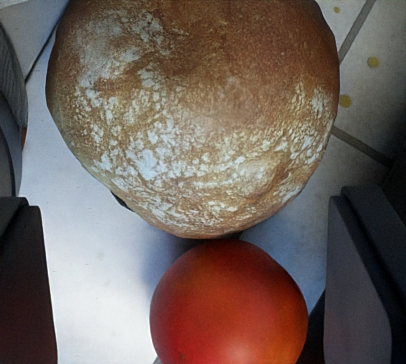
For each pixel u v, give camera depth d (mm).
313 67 219
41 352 101
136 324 272
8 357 83
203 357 224
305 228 280
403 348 69
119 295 270
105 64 207
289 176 226
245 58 205
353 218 95
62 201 263
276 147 212
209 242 253
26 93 254
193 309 228
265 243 277
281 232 278
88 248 266
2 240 92
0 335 81
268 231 277
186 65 206
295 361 237
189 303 229
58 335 268
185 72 205
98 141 214
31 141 259
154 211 222
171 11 215
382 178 283
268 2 214
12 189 216
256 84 205
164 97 202
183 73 205
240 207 219
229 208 218
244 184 212
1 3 220
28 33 255
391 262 80
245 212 223
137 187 217
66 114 220
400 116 281
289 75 211
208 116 202
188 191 212
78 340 269
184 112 202
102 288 269
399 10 277
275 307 228
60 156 261
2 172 215
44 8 255
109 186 229
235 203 217
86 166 228
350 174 280
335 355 101
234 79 204
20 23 254
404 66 279
